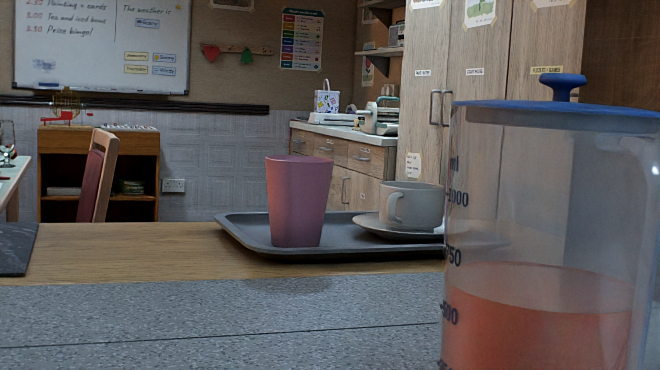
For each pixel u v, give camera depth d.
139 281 0.643
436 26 2.865
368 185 3.379
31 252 0.726
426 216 0.857
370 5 4.414
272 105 5.008
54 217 4.592
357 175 3.512
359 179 3.486
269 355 0.478
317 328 0.540
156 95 4.738
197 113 4.844
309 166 0.765
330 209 3.880
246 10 4.857
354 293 0.641
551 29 2.163
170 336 0.504
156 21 4.658
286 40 4.977
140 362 0.453
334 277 0.694
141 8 4.619
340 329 0.543
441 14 2.825
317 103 4.378
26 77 4.447
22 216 4.563
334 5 5.057
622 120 0.322
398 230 0.872
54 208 4.585
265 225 0.922
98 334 0.499
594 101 0.744
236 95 4.915
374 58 4.553
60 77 4.514
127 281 0.640
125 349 0.474
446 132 2.782
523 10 2.301
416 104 3.031
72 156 4.578
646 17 0.674
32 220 4.586
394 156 3.223
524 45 2.296
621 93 0.706
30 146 4.522
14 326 0.504
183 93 4.779
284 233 0.783
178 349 0.480
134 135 4.275
